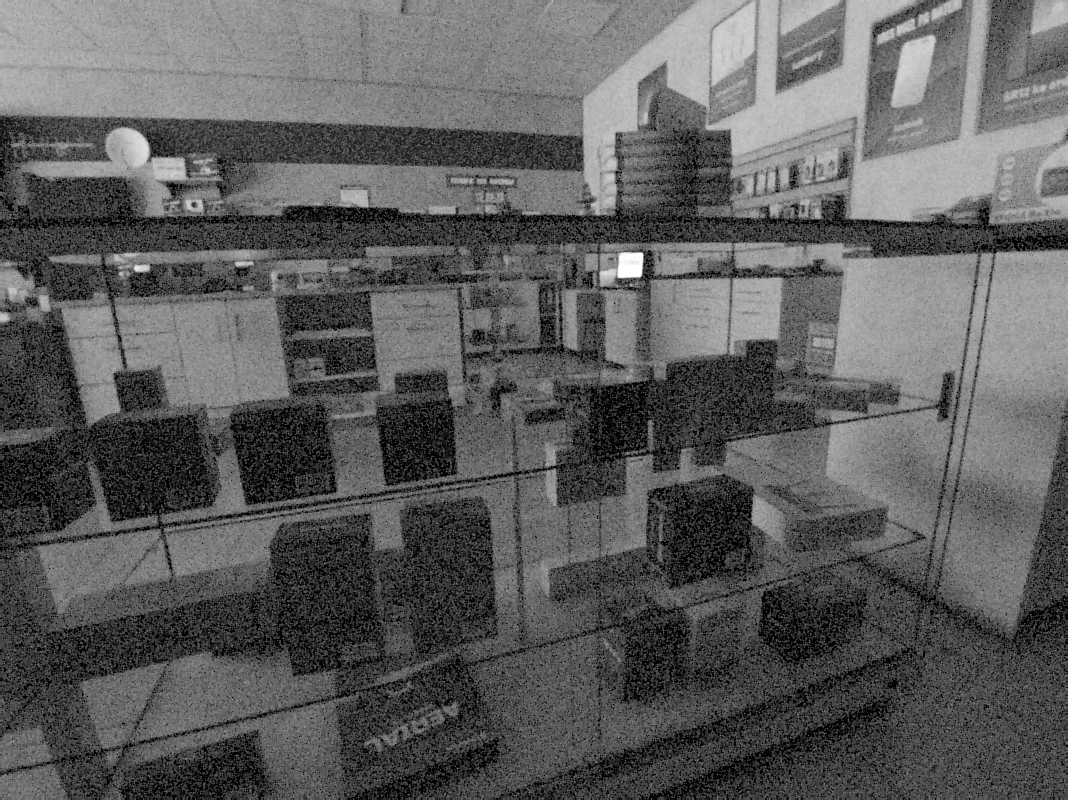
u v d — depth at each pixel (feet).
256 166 17.622
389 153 18.903
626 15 14.111
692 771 2.687
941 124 8.016
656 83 15.605
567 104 20.603
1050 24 6.482
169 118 16.505
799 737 3.122
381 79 17.996
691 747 2.645
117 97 15.923
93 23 12.925
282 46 15.073
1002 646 3.781
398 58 16.356
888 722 3.197
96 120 15.873
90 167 16.089
